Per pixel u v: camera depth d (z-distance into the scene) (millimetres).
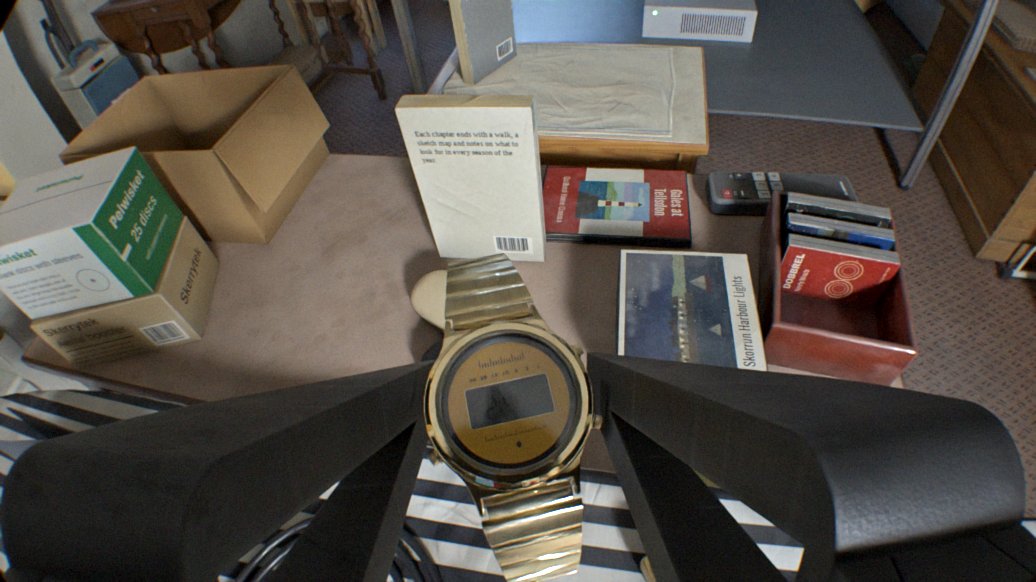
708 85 1771
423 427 100
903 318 452
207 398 519
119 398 458
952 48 1651
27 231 428
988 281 1423
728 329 452
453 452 87
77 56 1370
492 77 905
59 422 444
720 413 53
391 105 2289
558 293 575
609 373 95
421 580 339
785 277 529
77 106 1398
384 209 692
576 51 947
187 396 523
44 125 1203
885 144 1874
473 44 843
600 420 92
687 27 1980
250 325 579
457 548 358
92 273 468
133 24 1635
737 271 494
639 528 84
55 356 570
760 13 2155
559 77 887
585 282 583
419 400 97
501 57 916
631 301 480
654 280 494
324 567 70
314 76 2307
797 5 2204
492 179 520
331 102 2360
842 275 503
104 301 499
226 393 522
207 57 2130
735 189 630
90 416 446
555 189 671
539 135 780
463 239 594
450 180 528
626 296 484
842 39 1969
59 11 1417
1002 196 1371
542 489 88
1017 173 1301
